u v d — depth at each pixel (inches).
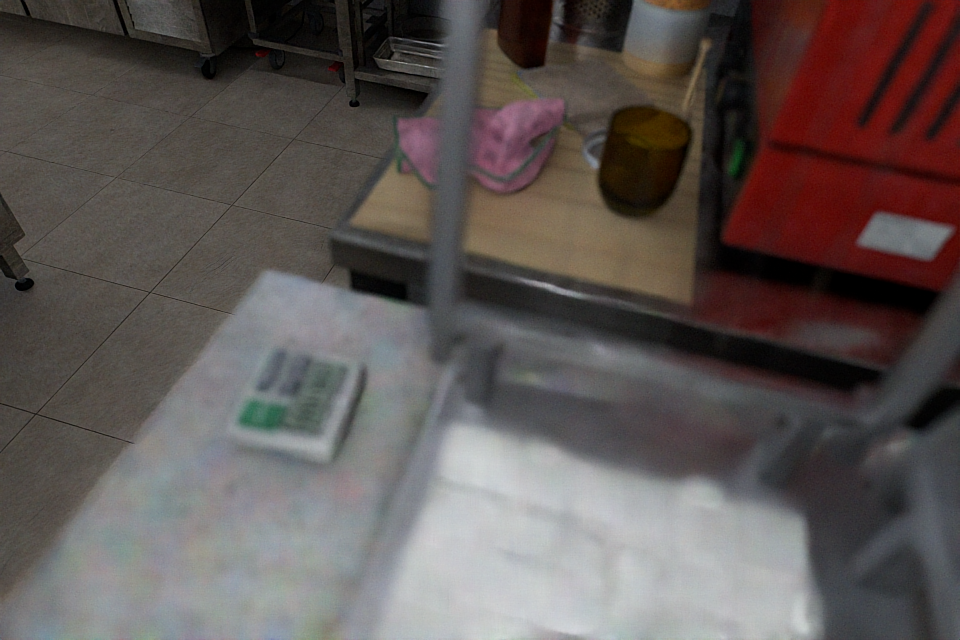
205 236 74.82
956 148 18.31
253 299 20.14
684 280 22.10
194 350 63.05
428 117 28.16
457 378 17.28
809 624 11.68
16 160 82.48
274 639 13.42
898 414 12.60
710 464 16.02
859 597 13.95
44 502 51.35
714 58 35.03
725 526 13.28
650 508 13.45
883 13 16.48
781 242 22.01
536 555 12.58
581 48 34.61
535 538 12.82
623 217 24.36
